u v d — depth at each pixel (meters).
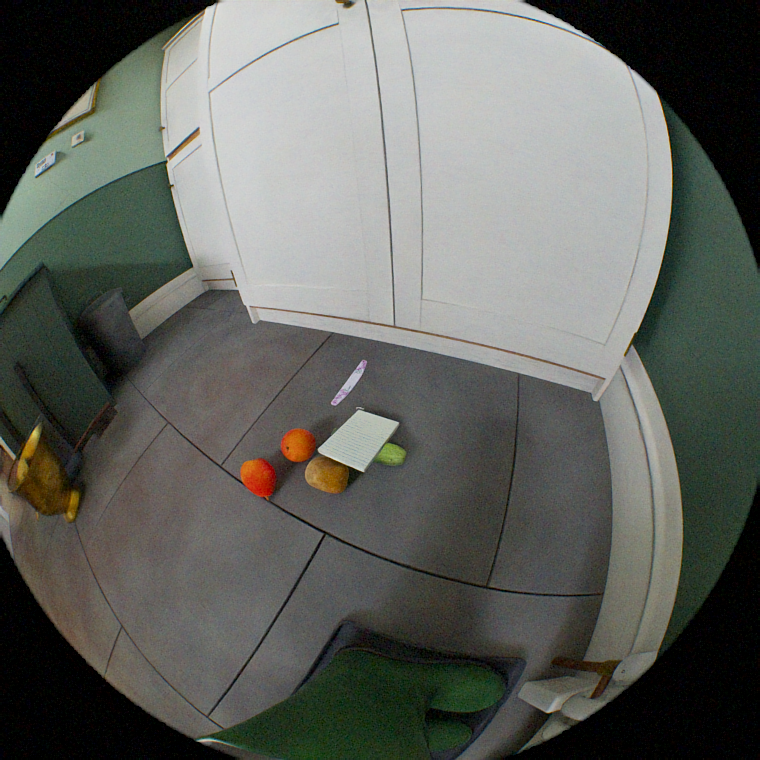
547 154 0.252
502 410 0.572
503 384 0.632
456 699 0.115
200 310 1.213
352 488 0.471
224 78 0.246
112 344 0.739
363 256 0.584
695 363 0.165
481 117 0.257
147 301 1.076
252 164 0.483
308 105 0.330
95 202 0.486
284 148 0.431
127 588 0.230
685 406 0.186
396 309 0.641
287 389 0.688
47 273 0.290
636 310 0.326
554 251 0.377
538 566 0.300
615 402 0.447
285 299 0.784
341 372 0.720
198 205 0.940
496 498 0.419
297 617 0.283
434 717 0.101
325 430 0.579
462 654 0.201
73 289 0.574
